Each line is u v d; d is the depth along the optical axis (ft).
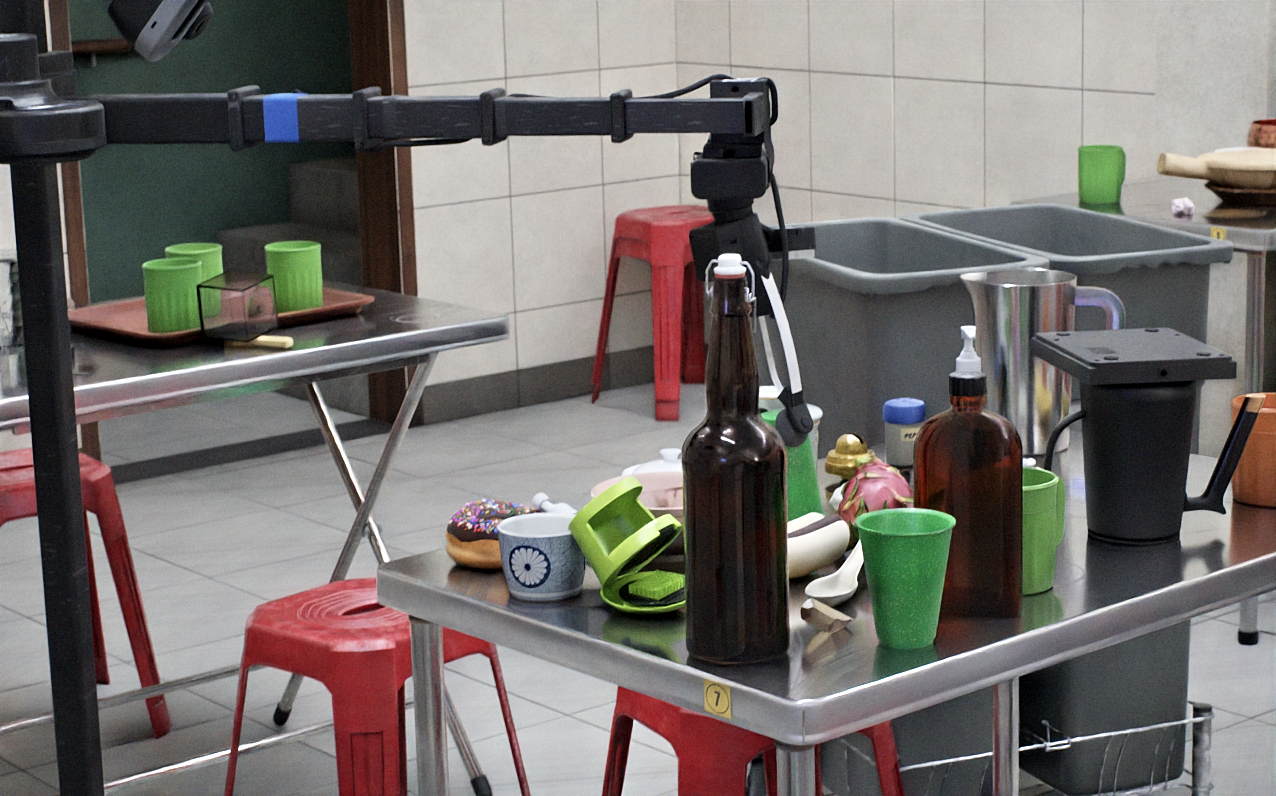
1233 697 14.286
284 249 12.512
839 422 11.305
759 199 22.348
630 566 7.593
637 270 22.977
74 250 19.451
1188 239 11.678
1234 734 13.702
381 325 12.357
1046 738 11.881
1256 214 15.202
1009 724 10.044
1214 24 18.062
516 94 8.227
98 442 19.811
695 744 9.814
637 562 7.620
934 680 7.010
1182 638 11.803
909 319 10.926
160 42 8.656
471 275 21.829
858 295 10.997
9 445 19.341
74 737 9.049
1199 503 8.252
